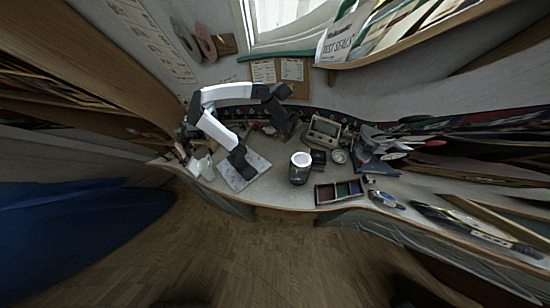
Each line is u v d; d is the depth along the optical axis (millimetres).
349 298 672
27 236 771
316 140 642
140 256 905
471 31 403
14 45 538
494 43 421
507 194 400
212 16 438
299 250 773
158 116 708
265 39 460
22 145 983
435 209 321
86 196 833
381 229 514
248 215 906
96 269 933
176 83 700
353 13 284
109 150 1113
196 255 815
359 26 293
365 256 764
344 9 292
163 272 813
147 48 607
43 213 777
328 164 546
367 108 546
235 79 640
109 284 862
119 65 639
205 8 435
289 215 1012
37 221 770
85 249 885
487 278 349
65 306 862
